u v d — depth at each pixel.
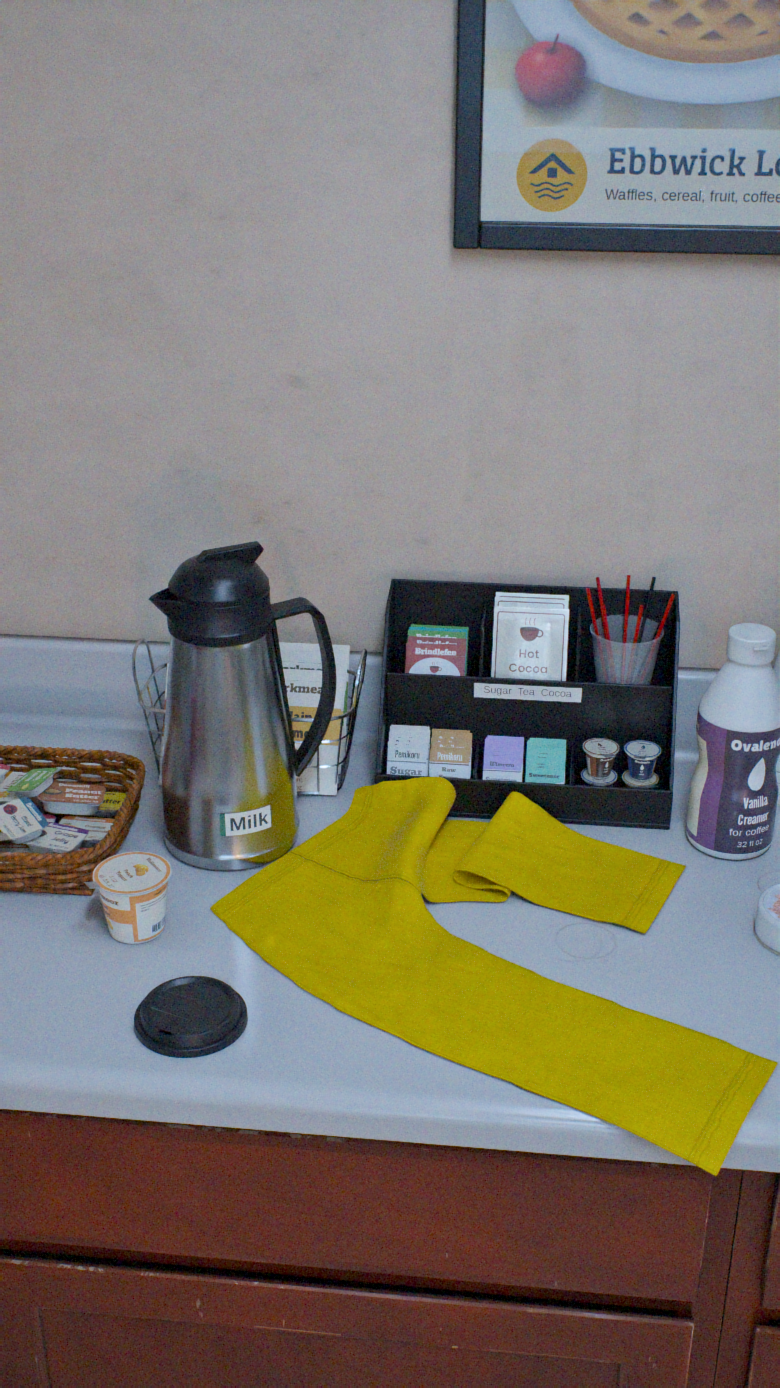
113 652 1.696
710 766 1.455
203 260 1.512
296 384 1.557
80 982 1.309
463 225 1.448
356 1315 1.313
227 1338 1.356
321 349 1.538
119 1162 1.266
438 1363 1.339
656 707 1.553
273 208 1.482
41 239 1.521
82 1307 1.349
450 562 1.623
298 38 1.411
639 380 1.514
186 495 1.625
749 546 1.577
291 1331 1.335
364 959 1.331
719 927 1.382
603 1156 1.171
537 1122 1.166
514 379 1.529
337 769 1.580
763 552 1.578
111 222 1.506
